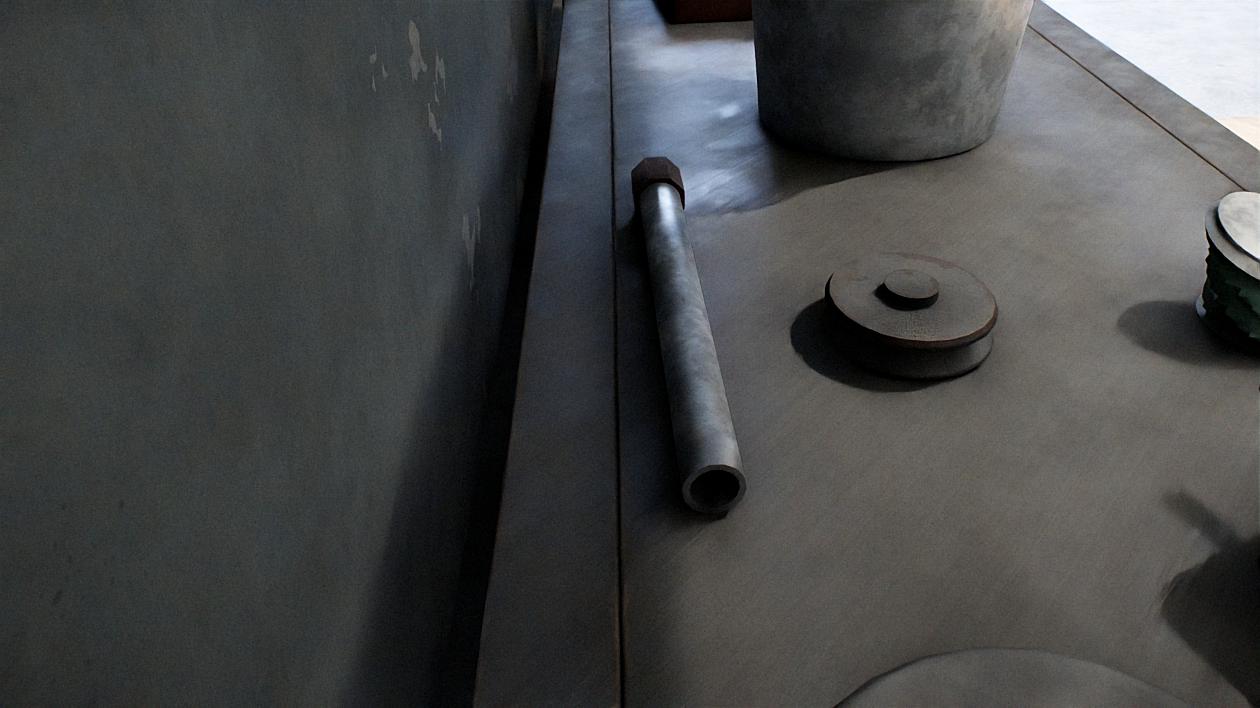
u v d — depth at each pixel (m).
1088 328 0.503
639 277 0.546
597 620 0.344
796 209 0.620
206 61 0.266
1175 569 0.365
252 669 0.282
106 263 0.211
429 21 0.583
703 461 0.377
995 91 0.683
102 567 0.206
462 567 0.616
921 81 0.645
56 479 0.191
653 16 1.000
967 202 0.629
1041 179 0.658
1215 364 0.476
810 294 0.530
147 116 0.232
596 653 0.332
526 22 1.213
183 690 0.240
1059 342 0.492
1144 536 0.379
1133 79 0.830
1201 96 1.342
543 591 0.355
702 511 0.387
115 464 0.212
